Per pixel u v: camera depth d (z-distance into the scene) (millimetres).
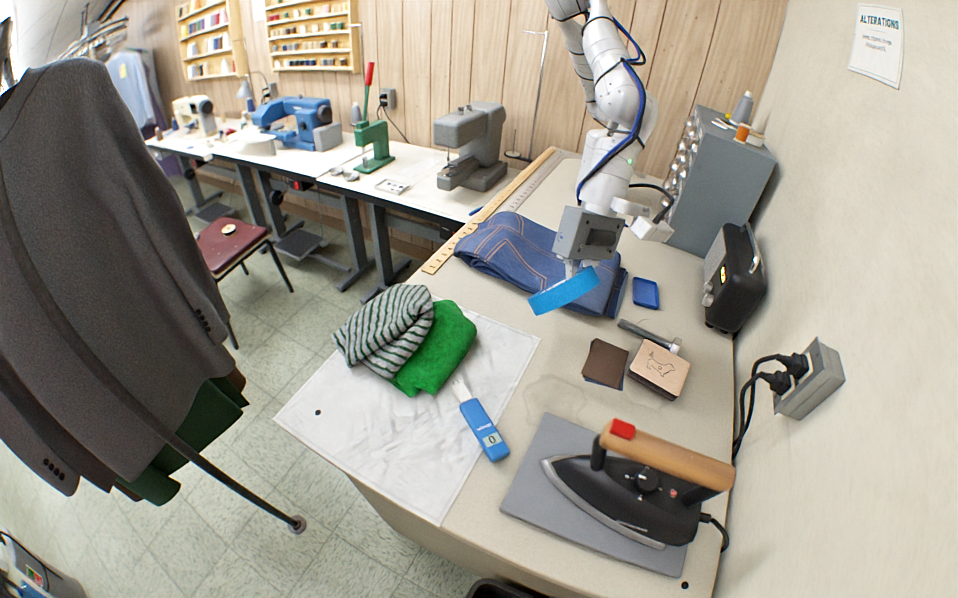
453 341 592
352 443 493
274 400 1468
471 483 469
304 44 1500
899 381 216
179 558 903
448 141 1103
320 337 1747
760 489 407
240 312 1818
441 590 1012
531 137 1338
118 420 456
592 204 540
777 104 765
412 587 1010
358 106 1587
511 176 1467
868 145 330
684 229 881
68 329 316
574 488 437
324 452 478
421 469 476
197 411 753
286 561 1008
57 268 301
